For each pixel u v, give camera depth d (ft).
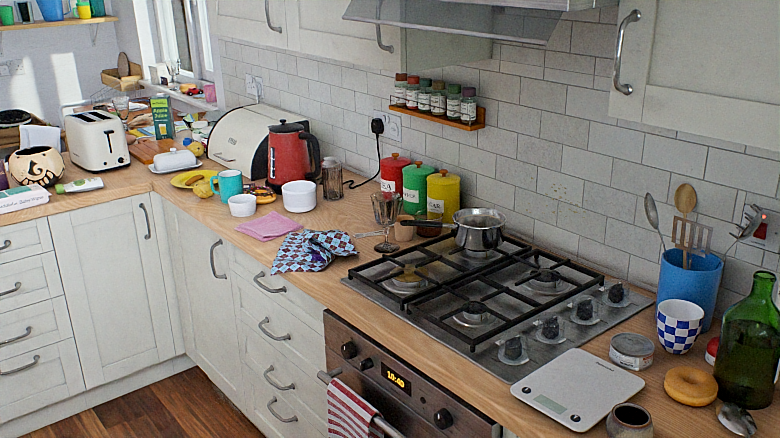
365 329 5.282
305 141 7.838
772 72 3.452
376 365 5.376
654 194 5.327
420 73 7.083
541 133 6.042
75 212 8.027
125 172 8.691
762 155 4.619
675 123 3.895
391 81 7.485
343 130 8.457
